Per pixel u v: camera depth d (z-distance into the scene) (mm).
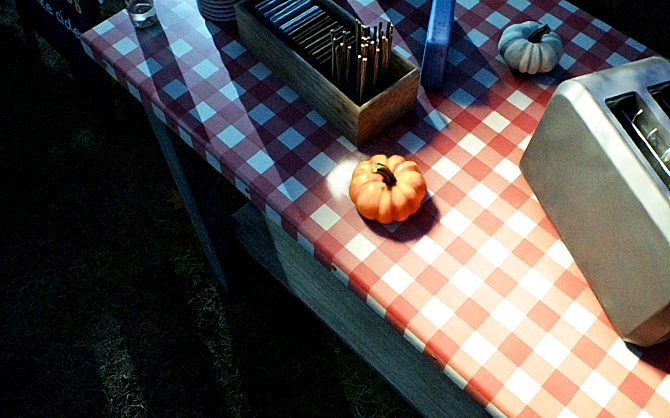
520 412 648
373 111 780
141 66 893
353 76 877
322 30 832
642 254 602
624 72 657
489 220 767
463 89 876
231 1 913
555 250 746
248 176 797
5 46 2143
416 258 739
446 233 757
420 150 821
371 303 736
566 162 683
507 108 859
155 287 1687
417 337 698
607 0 2272
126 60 899
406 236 754
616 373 670
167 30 931
